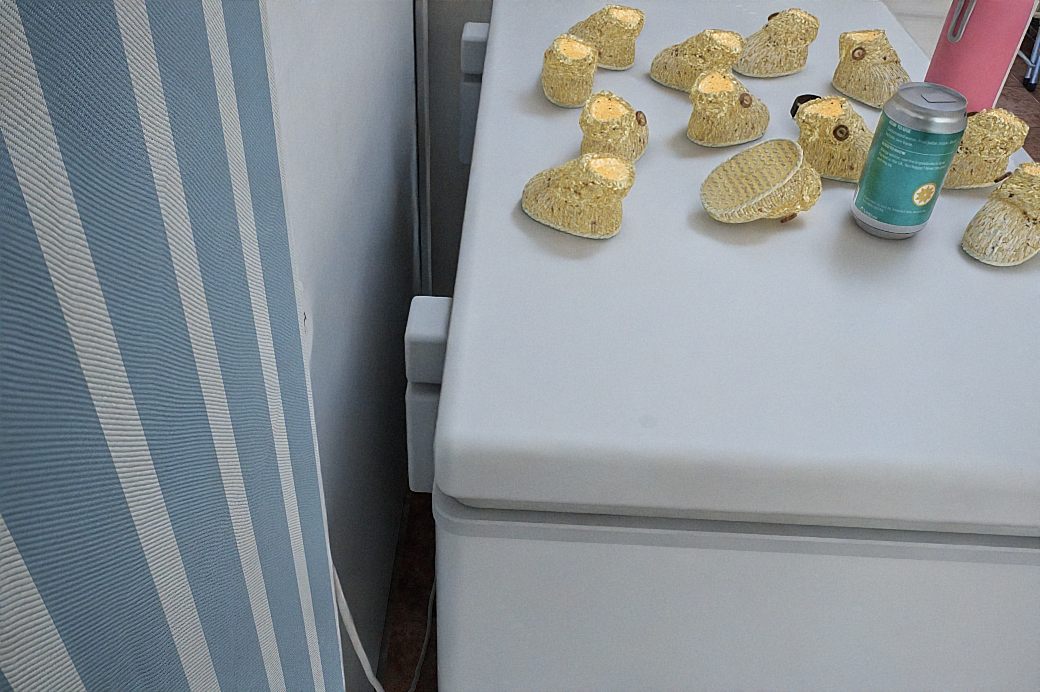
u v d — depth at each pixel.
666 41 1.109
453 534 0.628
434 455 0.592
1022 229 0.747
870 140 0.845
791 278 0.733
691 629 0.695
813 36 1.027
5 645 0.153
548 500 0.603
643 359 0.645
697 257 0.749
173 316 0.221
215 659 0.275
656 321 0.680
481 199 0.802
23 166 0.149
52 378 0.163
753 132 0.907
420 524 1.581
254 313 0.294
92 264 0.176
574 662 0.730
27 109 0.149
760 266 0.744
